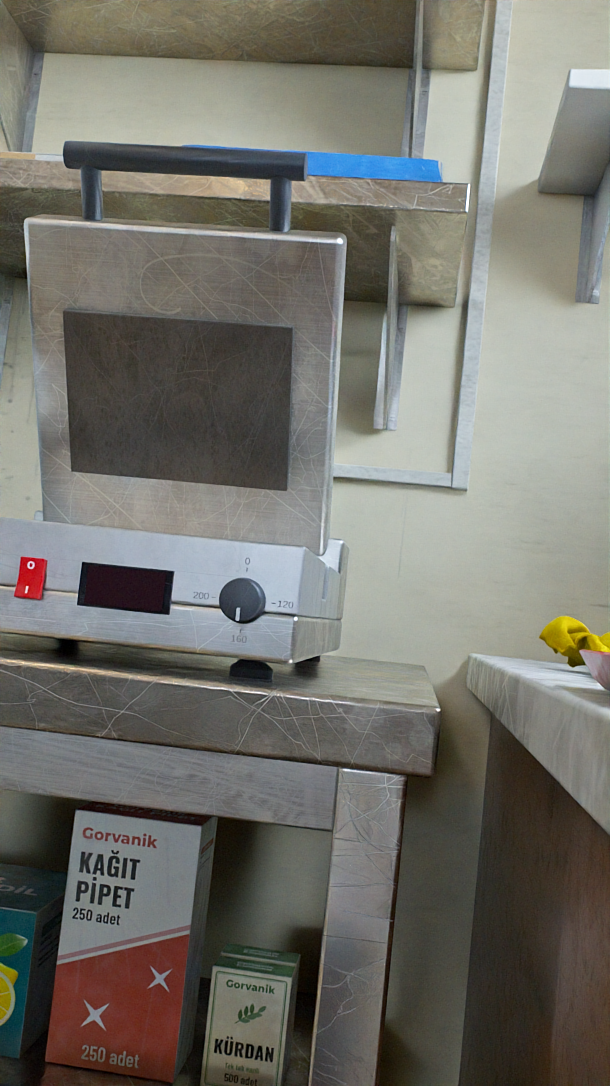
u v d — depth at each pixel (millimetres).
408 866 1151
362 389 1207
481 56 1230
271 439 862
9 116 1234
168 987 889
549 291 1195
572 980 488
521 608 1164
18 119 1260
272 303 828
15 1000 901
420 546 1183
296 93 1250
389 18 1139
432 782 1157
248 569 614
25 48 1261
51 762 596
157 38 1228
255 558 614
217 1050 881
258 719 562
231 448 870
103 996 896
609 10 1219
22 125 1273
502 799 945
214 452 874
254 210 972
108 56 1281
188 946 891
